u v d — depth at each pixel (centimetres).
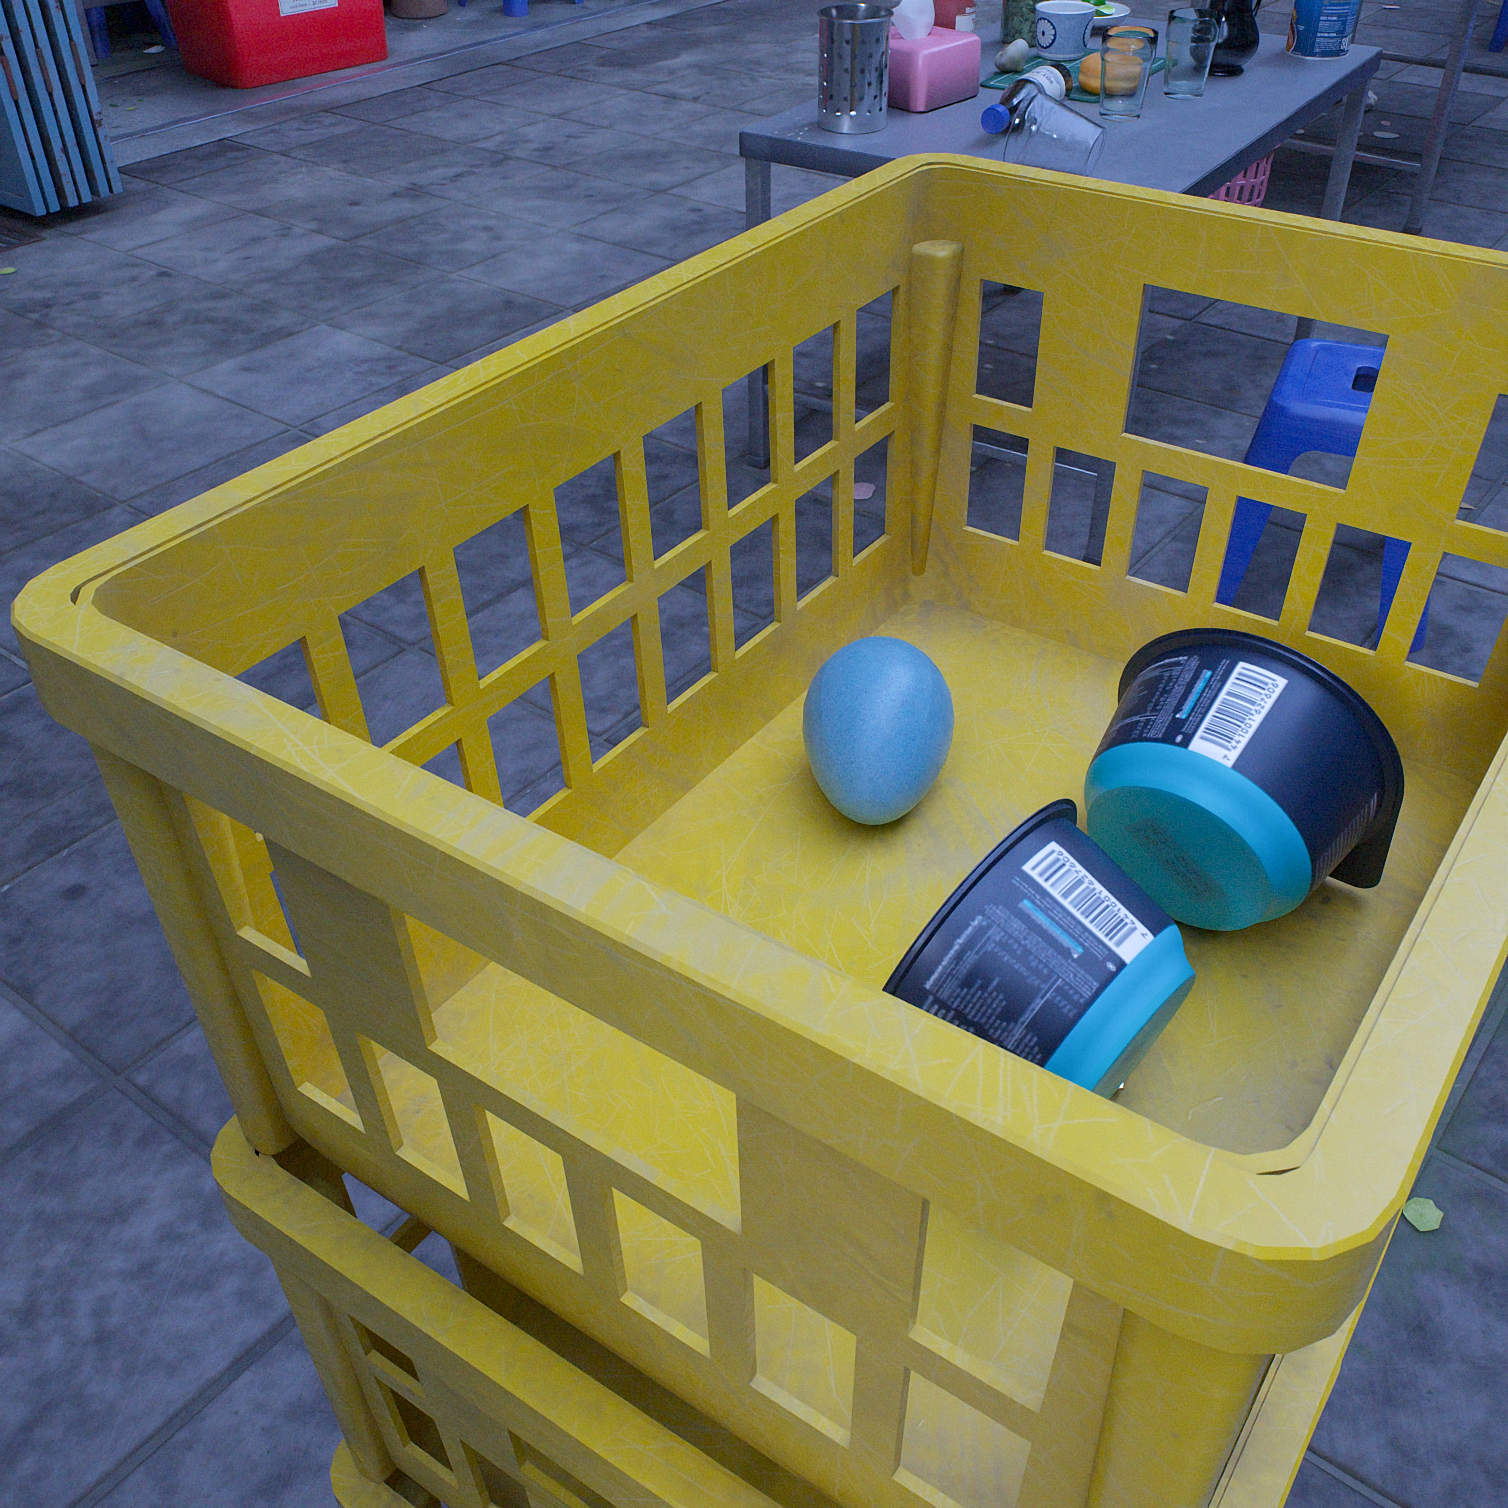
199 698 31.6
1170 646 52.2
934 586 71.4
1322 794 48.2
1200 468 61.1
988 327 255.7
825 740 56.4
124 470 216.2
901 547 70.0
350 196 316.1
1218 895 50.4
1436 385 54.3
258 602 39.7
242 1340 107.3
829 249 57.0
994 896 41.7
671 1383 38.9
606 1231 36.0
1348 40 212.6
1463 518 201.2
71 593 35.0
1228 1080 48.2
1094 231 58.9
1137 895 43.3
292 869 35.2
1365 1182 21.6
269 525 39.2
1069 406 63.1
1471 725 59.6
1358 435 167.4
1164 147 179.8
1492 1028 129.3
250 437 224.4
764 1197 30.4
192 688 31.9
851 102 183.2
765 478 213.0
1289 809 47.7
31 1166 119.5
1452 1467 99.2
